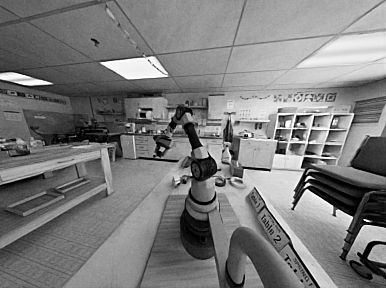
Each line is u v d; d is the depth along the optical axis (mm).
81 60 1521
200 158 286
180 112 358
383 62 1378
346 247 745
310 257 287
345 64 1443
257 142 2215
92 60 1513
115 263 263
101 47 1251
